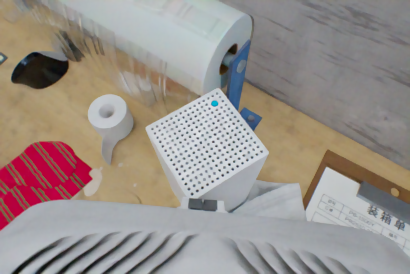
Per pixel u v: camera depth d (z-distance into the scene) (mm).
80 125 525
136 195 466
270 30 423
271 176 470
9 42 619
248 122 509
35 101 552
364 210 438
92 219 58
